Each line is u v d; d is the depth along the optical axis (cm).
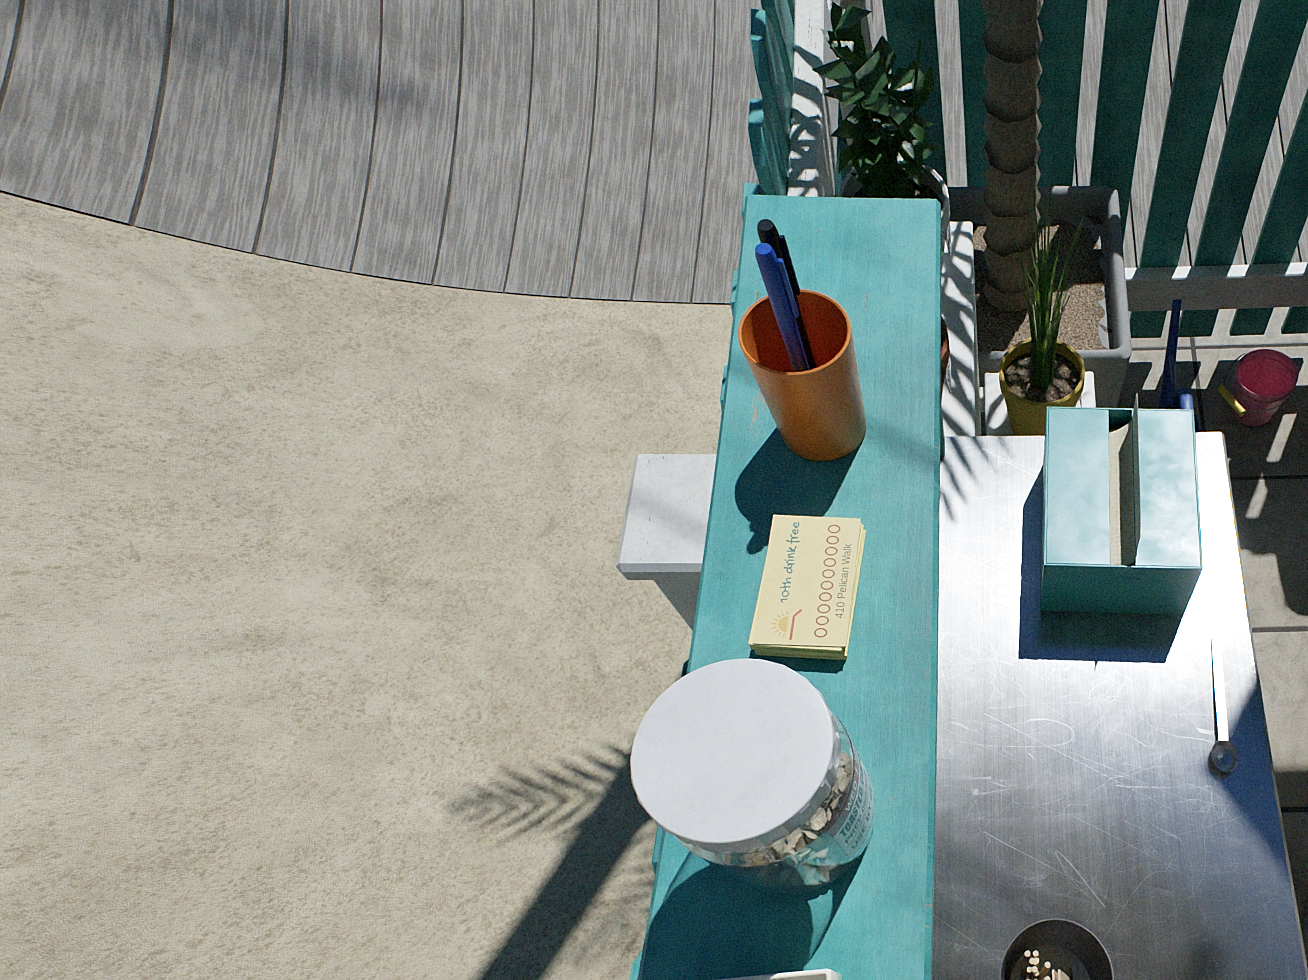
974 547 84.1
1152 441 79.0
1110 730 76.4
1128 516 77.0
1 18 234.8
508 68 248.7
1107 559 73.8
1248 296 196.7
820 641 48.2
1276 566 192.2
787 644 48.1
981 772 74.6
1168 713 77.1
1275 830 72.9
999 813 73.1
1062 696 77.7
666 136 243.9
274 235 221.9
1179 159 171.5
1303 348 218.1
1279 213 182.9
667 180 237.7
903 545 52.6
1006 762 75.0
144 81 233.7
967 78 157.5
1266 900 70.5
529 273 223.0
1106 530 75.0
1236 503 199.0
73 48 234.4
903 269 61.9
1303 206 181.8
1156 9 150.3
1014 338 155.7
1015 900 70.2
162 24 240.1
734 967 42.5
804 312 51.3
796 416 50.8
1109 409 80.5
